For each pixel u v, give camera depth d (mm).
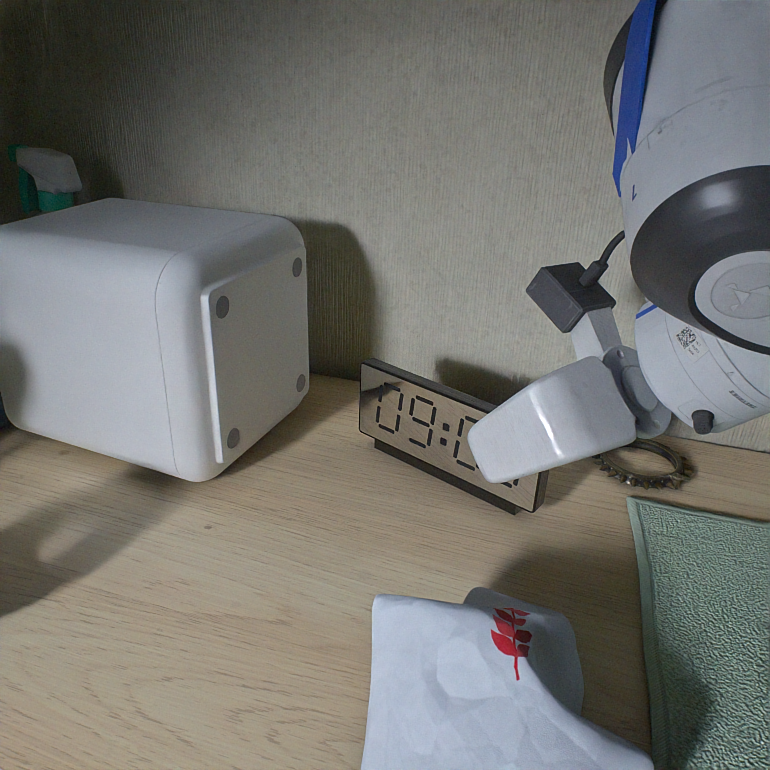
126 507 548
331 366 774
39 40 716
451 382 738
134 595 465
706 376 375
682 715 393
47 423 593
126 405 544
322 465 611
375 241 698
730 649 439
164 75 692
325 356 771
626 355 461
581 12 565
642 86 324
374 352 751
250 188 715
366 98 643
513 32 585
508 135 620
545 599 477
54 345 550
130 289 497
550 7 570
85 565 489
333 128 664
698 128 288
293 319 623
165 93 699
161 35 676
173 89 695
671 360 386
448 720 337
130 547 507
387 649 367
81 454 612
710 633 450
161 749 368
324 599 469
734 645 442
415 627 363
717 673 421
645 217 296
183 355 507
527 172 628
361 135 659
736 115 281
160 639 433
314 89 654
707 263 283
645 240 298
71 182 693
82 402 564
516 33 585
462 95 618
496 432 418
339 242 710
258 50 654
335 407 705
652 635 445
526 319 685
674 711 395
